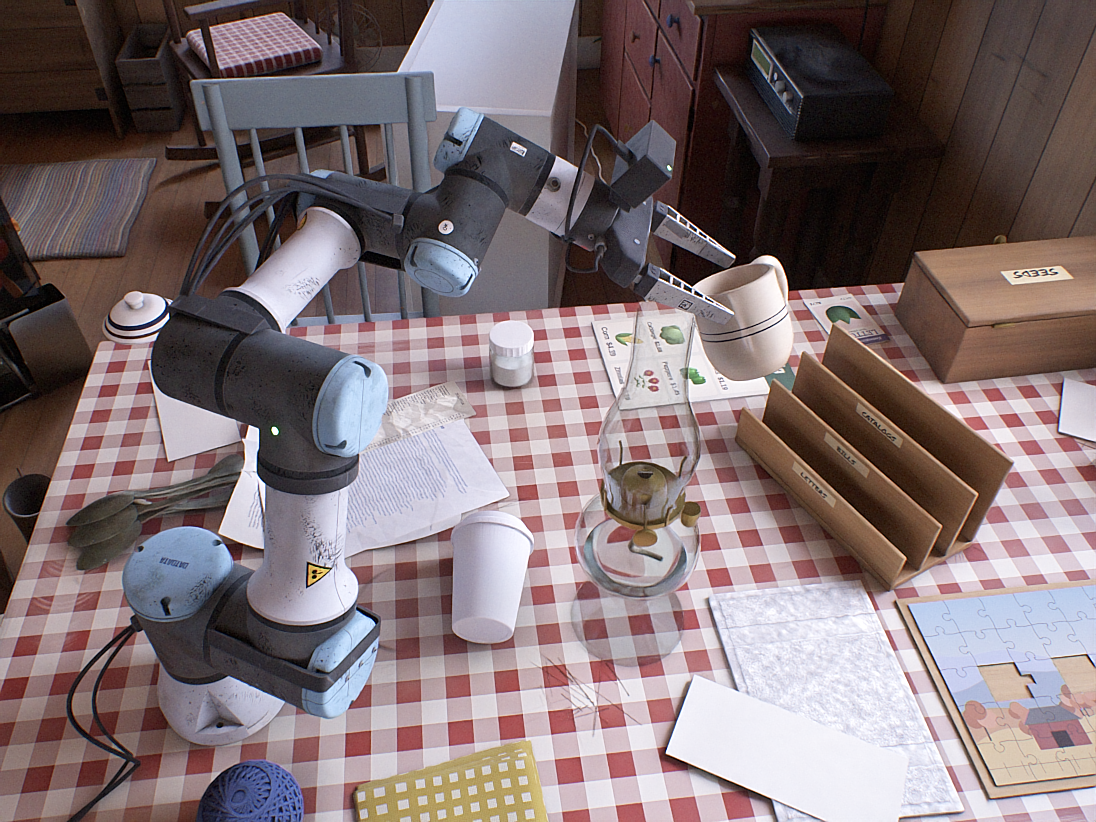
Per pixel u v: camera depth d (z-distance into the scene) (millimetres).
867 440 1084
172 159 3109
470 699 925
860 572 1036
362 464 1154
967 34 1762
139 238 2875
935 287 1258
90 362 2397
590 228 839
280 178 745
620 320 1361
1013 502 1110
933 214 1936
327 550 724
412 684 937
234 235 752
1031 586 1017
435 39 2093
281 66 2738
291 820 789
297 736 897
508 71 1968
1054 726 896
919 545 1006
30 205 3006
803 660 950
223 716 881
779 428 1160
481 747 888
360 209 812
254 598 740
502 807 840
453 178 805
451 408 1228
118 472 1149
